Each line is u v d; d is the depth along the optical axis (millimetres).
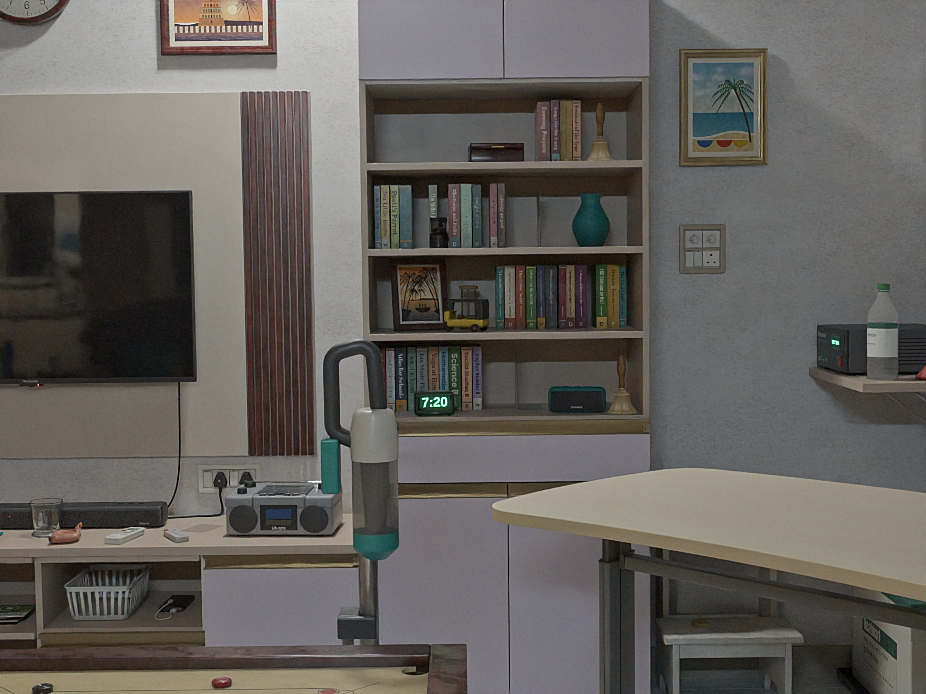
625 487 2820
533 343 3839
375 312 3762
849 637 3920
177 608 3640
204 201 3808
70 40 3799
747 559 2200
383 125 3797
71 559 3461
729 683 3866
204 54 3784
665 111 3817
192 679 2018
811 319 3857
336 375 2291
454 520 3517
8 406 3846
